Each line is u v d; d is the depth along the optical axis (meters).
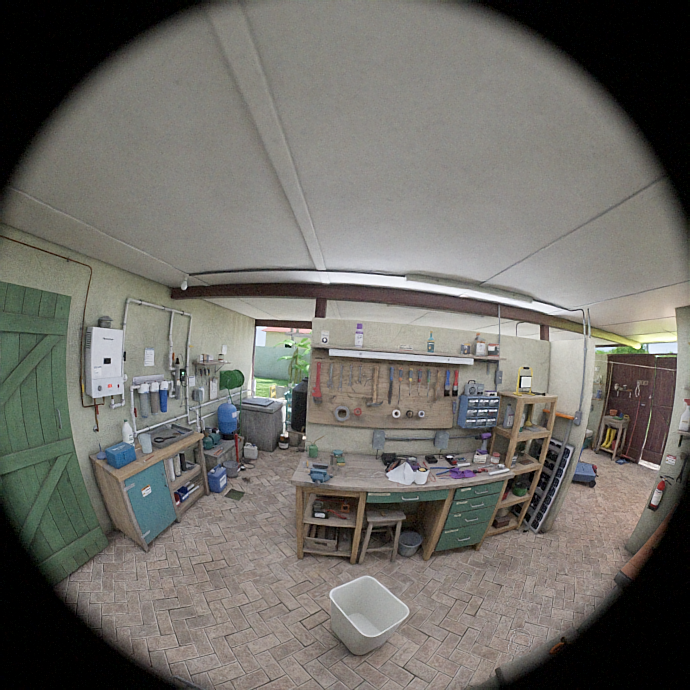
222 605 0.727
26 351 0.424
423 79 0.225
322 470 1.347
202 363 2.569
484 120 0.286
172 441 1.686
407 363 1.889
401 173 0.589
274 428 3.777
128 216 0.664
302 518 1.421
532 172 0.383
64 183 0.257
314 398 1.866
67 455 0.645
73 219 0.467
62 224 0.456
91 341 0.991
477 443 1.879
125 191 0.492
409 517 1.843
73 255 0.754
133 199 0.561
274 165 0.563
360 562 1.376
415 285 1.791
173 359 2.086
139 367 1.660
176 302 2.178
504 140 0.322
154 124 0.267
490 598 0.731
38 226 0.342
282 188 0.707
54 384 0.641
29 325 0.434
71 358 0.864
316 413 1.914
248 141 0.447
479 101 0.236
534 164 0.349
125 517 0.904
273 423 3.721
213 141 0.415
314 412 1.915
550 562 0.795
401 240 1.076
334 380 1.913
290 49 0.167
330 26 0.117
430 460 1.708
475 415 1.765
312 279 1.869
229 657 0.338
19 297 0.342
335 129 0.426
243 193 0.715
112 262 1.128
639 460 1.269
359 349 1.774
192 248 1.175
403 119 0.363
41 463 0.419
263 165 0.568
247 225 0.977
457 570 1.150
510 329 3.181
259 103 0.307
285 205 0.825
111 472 0.900
